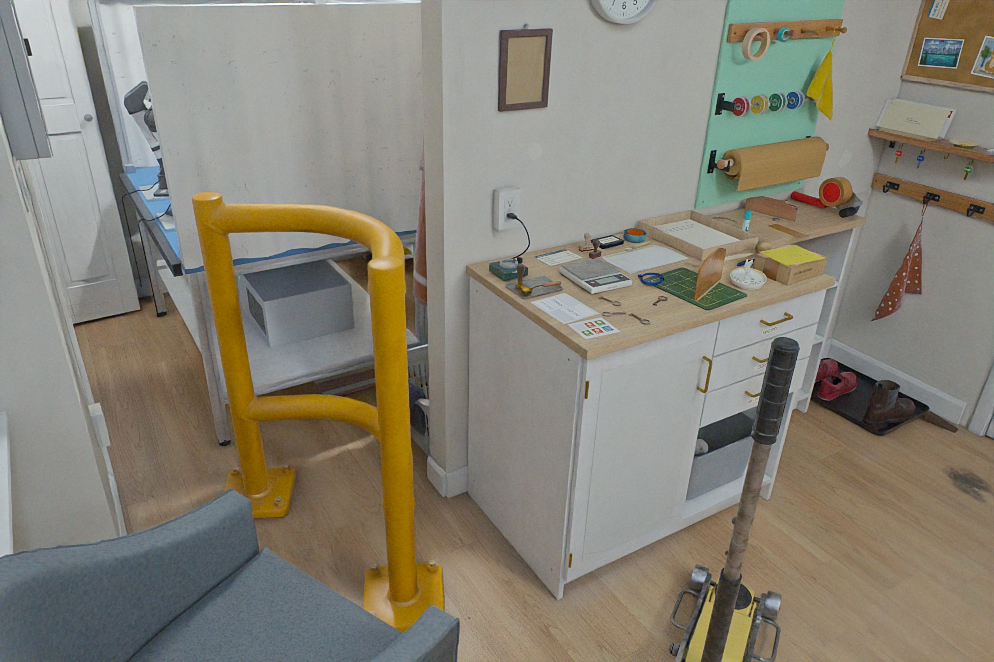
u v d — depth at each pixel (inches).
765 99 96.31
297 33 89.64
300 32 89.80
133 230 148.11
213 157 90.64
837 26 100.49
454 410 94.85
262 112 91.36
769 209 103.48
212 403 105.55
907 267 117.17
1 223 60.39
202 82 86.60
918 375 123.35
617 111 88.51
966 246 112.21
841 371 133.04
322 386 123.89
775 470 99.21
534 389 78.72
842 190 103.66
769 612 82.03
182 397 120.69
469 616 82.67
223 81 87.79
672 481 85.80
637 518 85.18
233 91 88.62
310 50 91.51
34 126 65.78
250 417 91.75
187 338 138.48
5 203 59.96
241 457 94.82
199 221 79.56
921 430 117.32
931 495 103.26
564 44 80.87
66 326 86.79
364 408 90.95
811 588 87.59
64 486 72.25
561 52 81.09
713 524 96.88
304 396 92.98
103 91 135.63
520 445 84.42
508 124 81.36
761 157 98.43
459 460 99.09
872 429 115.69
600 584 87.27
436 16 73.34
